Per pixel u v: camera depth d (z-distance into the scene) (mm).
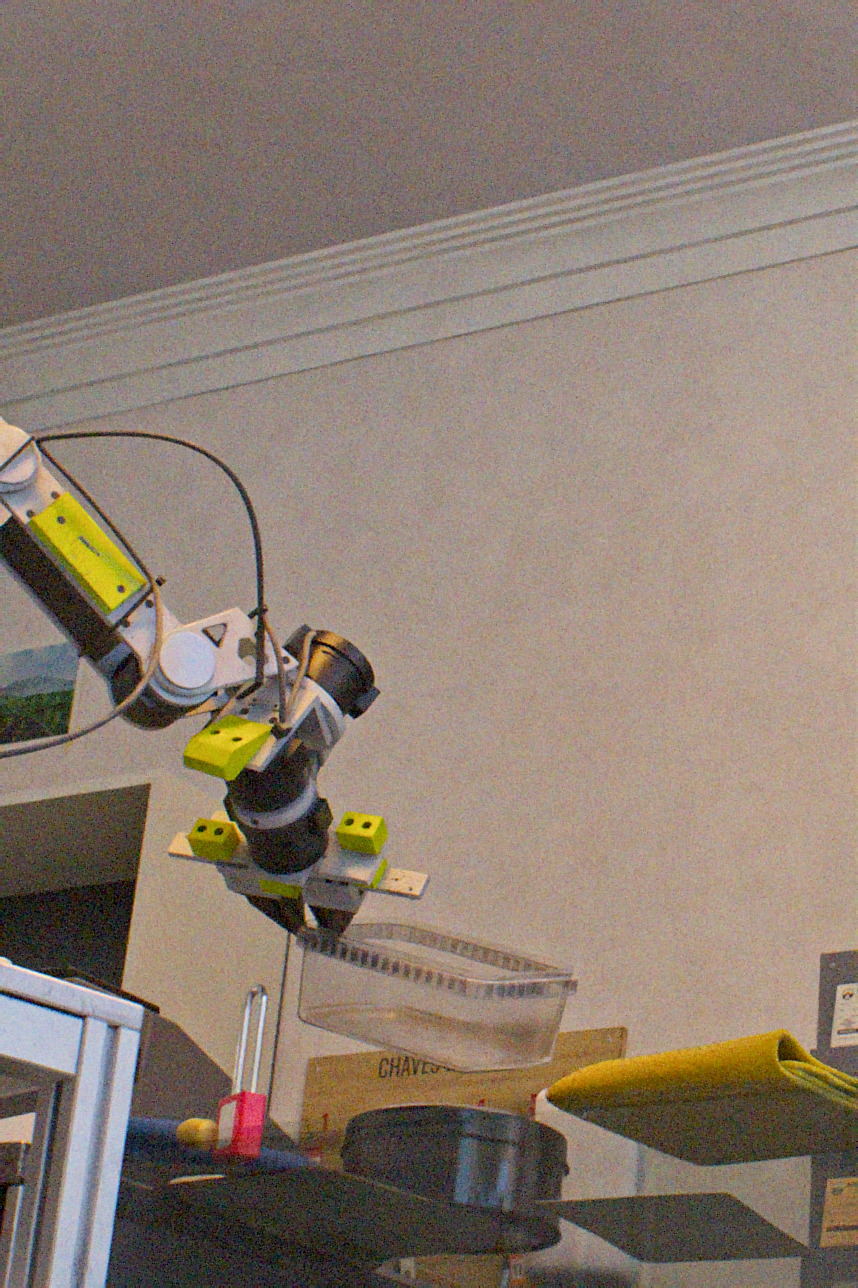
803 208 4475
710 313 4496
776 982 3938
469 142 4495
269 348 4888
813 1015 3891
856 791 4011
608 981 4059
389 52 4282
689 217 4553
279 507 4731
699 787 4130
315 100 4403
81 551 1923
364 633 4533
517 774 4283
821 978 3907
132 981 3984
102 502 4923
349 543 4628
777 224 4491
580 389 4549
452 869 4262
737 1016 3942
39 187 4654
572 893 4149
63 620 1961
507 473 4542
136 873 4493
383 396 4733
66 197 4679
